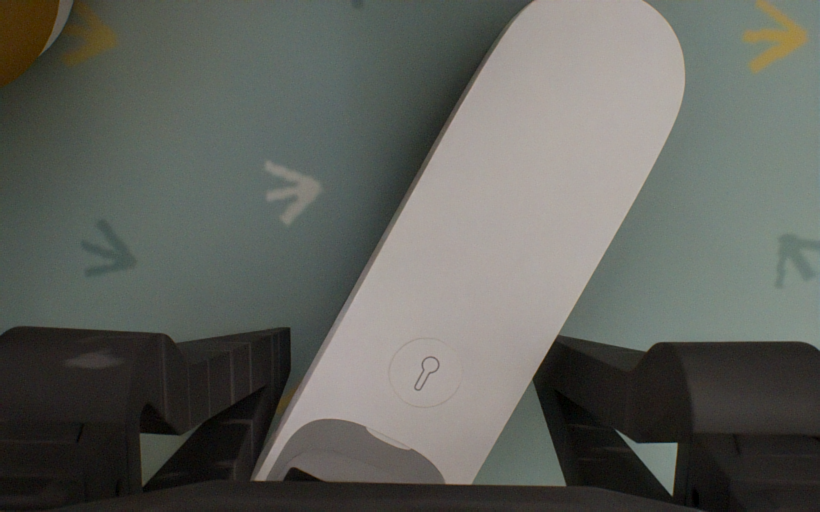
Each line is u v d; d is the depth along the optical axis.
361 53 0.163
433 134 0.169
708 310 0.180
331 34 0.162
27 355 0.099
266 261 0.180
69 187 0.176
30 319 0.188
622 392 0.119
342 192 0.174
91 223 0.178
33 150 0.173
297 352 0.188
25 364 0.098
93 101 0.169
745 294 0.179
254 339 0.149
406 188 0.173
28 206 0.178
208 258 0.180
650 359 0.109
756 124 0.165
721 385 0.098
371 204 0.175
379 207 0.175
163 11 0.162
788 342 0.105
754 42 0.160
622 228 0.174
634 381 0.115
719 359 0.100
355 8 0.160
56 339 0.101
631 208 0.173
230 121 0.169
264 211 0.176
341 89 0.166
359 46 0.163
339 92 0.166
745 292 0.179
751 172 0.169
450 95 0.166
